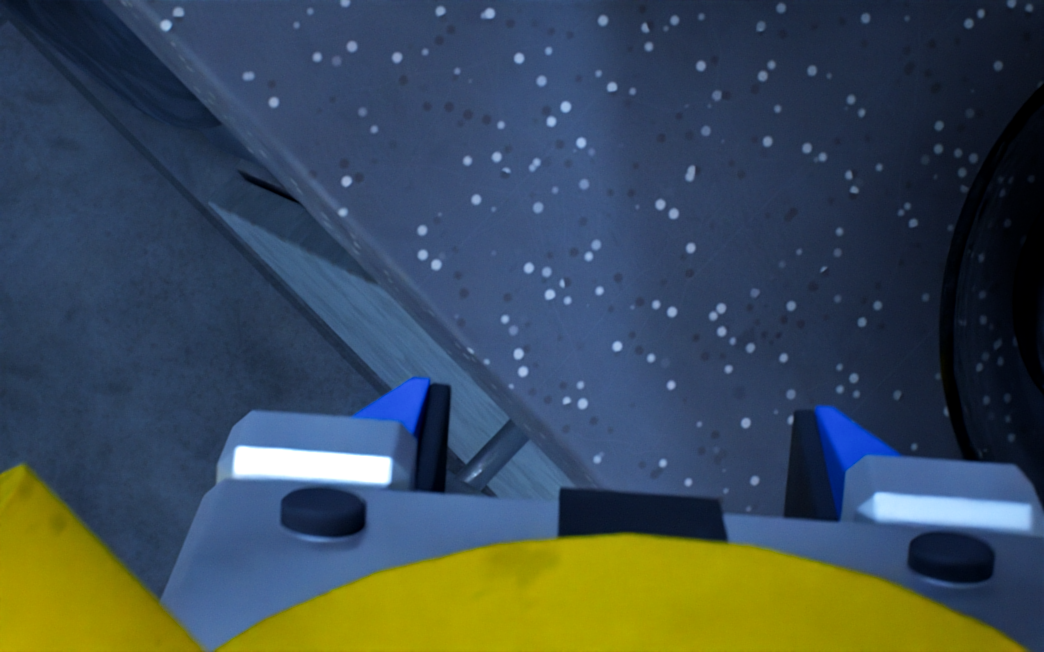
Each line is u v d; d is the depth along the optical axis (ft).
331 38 1.666
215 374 4.745
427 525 0.654
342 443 0.710
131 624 0.413
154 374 4.713
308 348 4.789
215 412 4.755
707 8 1.737
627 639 0.419
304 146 1.670
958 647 0.448
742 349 1.776
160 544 4.757
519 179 1.715
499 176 1.711
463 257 1.711
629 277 1.746
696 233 1.755
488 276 1.717
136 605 0.417
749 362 1.779
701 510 0.661
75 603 0.406
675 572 0.447
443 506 0.667
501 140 1.708
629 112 1.731
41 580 0.404
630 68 1.727
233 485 0.672
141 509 4.738
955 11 1.789
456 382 3.447
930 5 1.783
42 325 4.644
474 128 1.701
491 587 0.445
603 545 0.458
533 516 0.665
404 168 1.691
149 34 1.689
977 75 1.800
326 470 0.699
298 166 1.672
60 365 4.662
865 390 1.807
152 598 0.425
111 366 4.689
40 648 0.400
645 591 0.438
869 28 1.773
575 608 0.433
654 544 0.458
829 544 0.660
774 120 1.761
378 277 1.789
